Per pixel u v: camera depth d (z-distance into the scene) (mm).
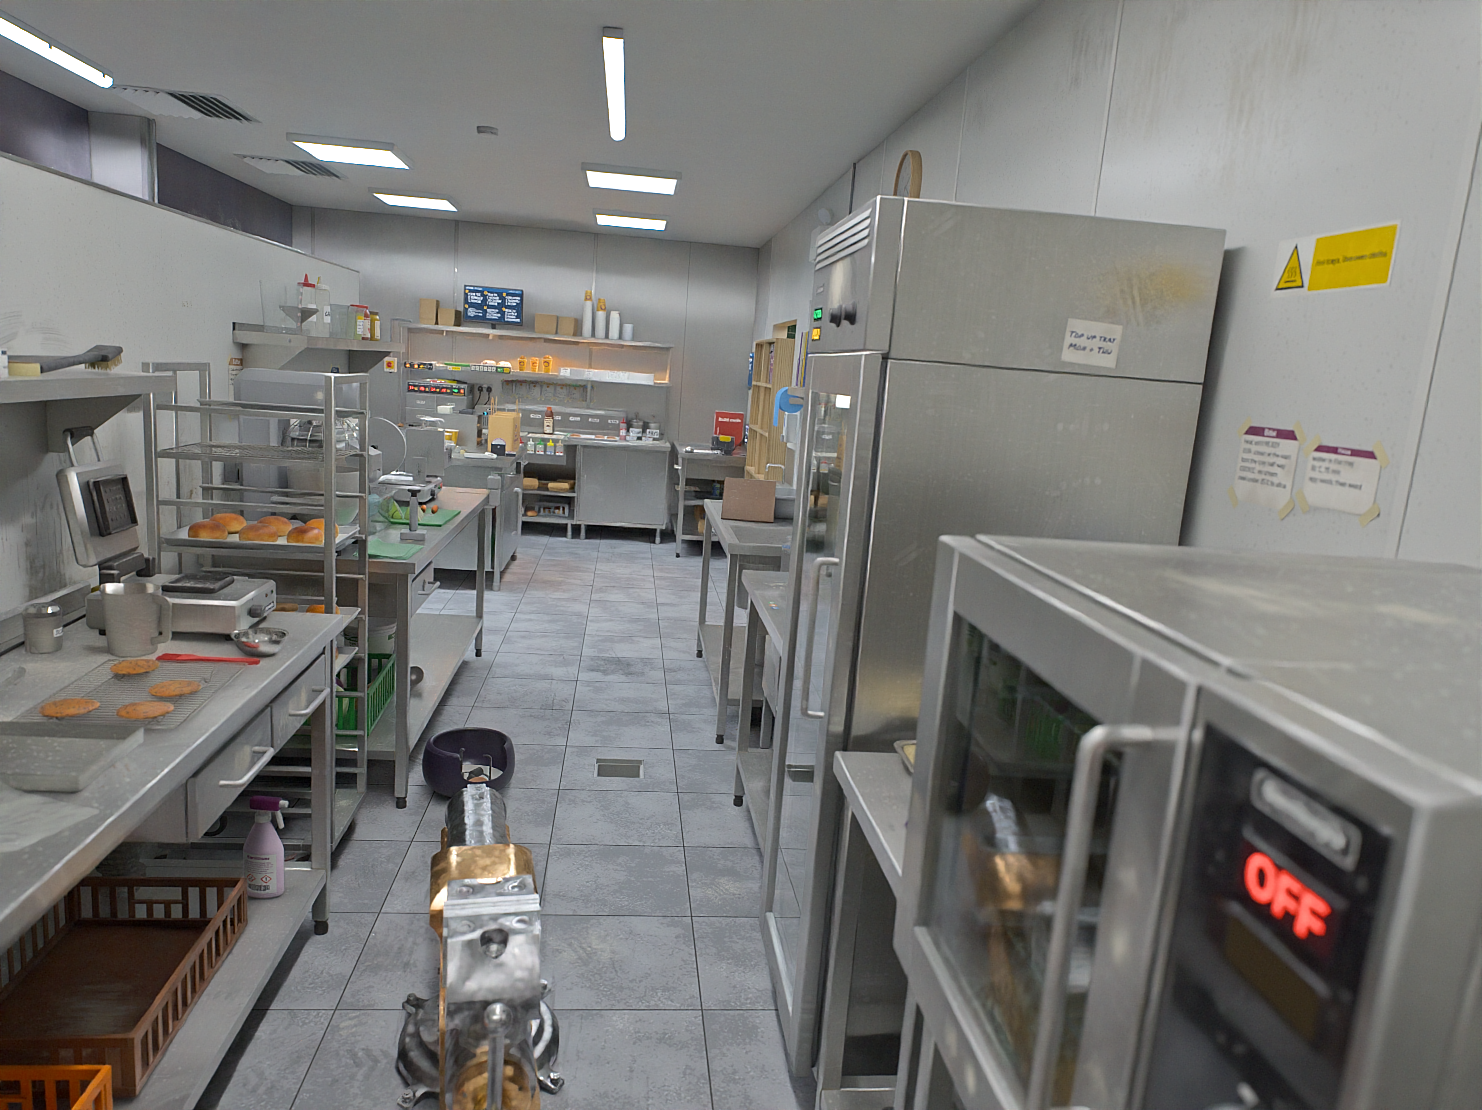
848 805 1976
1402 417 1529
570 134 5315
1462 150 1445
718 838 3592
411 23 3679
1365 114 1642
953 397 1940
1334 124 1715
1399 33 1578
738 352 9748
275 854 2600
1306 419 1745
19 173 2290
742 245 9494
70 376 2126
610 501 9191
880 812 1739
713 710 4928
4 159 2234
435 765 3660
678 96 4396
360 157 6224
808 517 2499
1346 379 1653
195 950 2161
